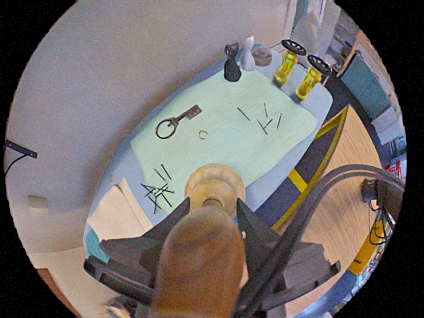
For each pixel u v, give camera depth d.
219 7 0.188
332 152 0.204
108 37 0.121
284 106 0.262
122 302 0.073
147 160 0.296
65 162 0.231
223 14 0.219
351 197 0.157
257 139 0.258
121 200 0.281
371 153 0.147
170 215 0.084
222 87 0.303
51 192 0.204
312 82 0.181
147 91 0.329
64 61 0.074
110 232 0.262
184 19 0.192
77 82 0.143
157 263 0.050
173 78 0.357
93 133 0.278
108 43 0.134
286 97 0.266
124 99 0.290
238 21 0.266
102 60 0.157
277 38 0.444
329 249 0.144
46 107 0.096
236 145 0.264
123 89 0.264
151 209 0.268
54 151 0.176
